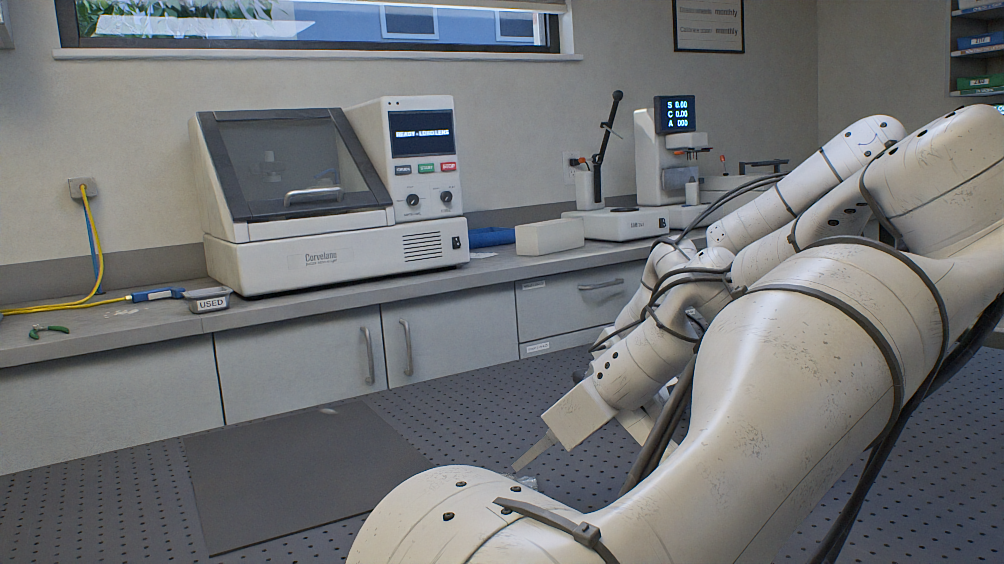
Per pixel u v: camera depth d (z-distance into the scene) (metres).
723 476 0.249
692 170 2.402
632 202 2.778
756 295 0.337
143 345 1.375
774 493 0.263
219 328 1.426
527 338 1.840
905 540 0.788
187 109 1.940
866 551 0.773
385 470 1.070
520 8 2.459
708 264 0.745
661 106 2.310
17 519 0.992
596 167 2.269
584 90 2.616
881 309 0.323
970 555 0.749
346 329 1.586
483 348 1.775
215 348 1.446
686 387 0.369
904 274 0.344
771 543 0.266
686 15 2.825
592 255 1.894
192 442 1.239
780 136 3.199
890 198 0.472
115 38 1.902
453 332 1.726
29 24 1.732
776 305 0.322
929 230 0.457
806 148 3.301
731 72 2.997
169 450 1.219
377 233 1.672
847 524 0.370
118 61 1.841
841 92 3.203
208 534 0.909
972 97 2.737
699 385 0.312
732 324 0.324
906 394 0.329
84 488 1.084
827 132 3.293
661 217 2.154
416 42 2.368
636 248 1.971
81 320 1.471
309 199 1.601
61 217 1.813
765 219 1.017
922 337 0.332
